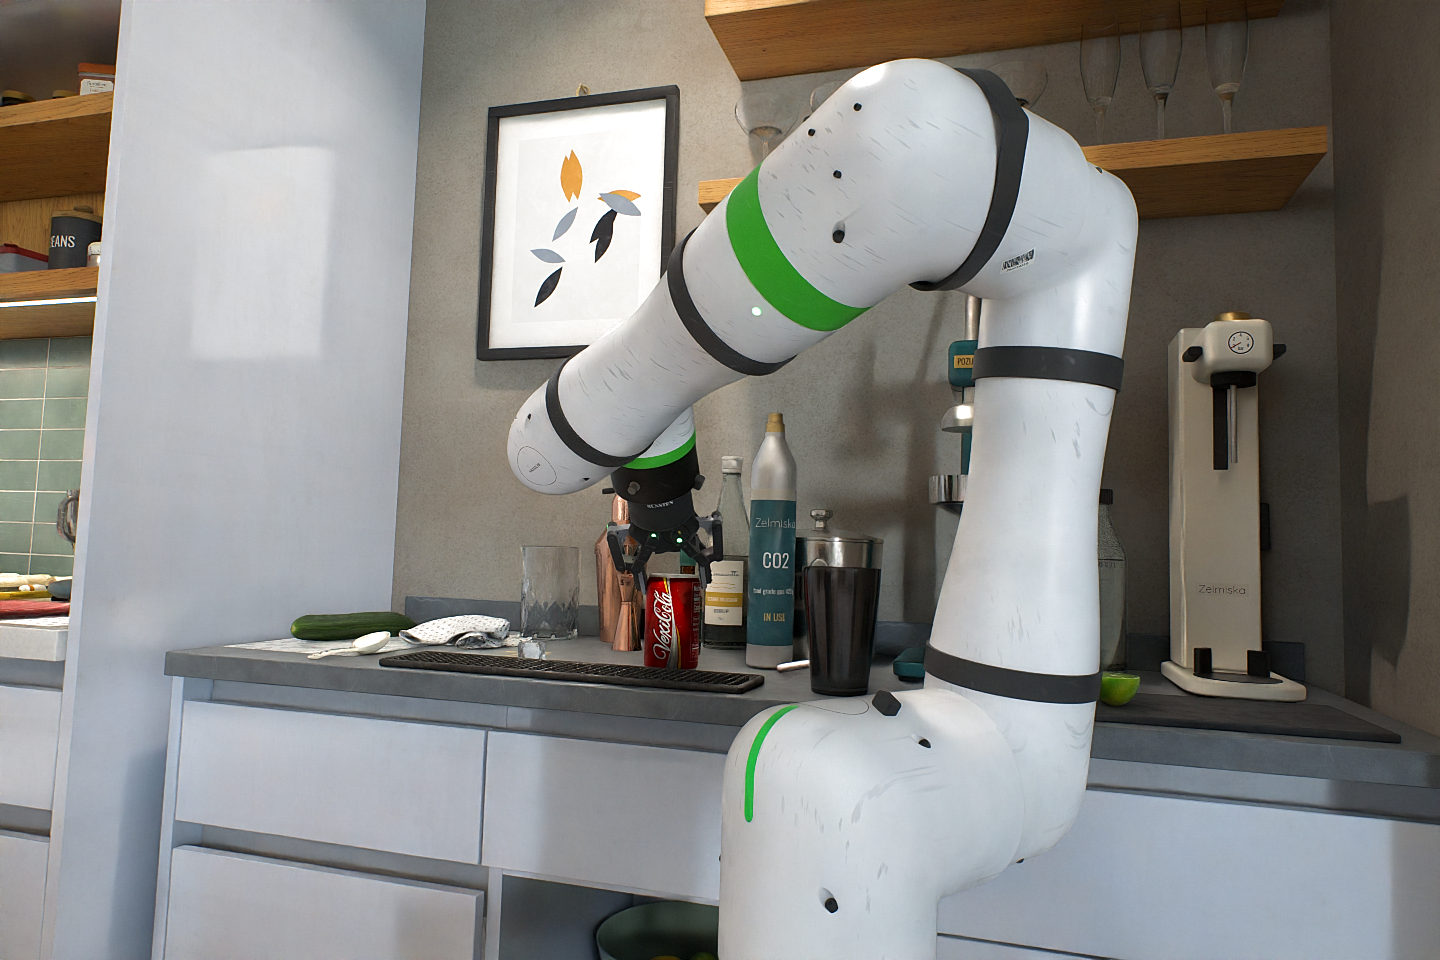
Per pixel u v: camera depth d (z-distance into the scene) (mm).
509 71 1715
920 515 1431
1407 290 1063
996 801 597
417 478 1699
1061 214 597
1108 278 656
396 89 1695
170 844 1187
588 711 1010
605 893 1353
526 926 1128
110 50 1766
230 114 1332
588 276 1618
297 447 1463
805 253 586
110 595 1158
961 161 533
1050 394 658
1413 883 802
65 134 1687
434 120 1754
